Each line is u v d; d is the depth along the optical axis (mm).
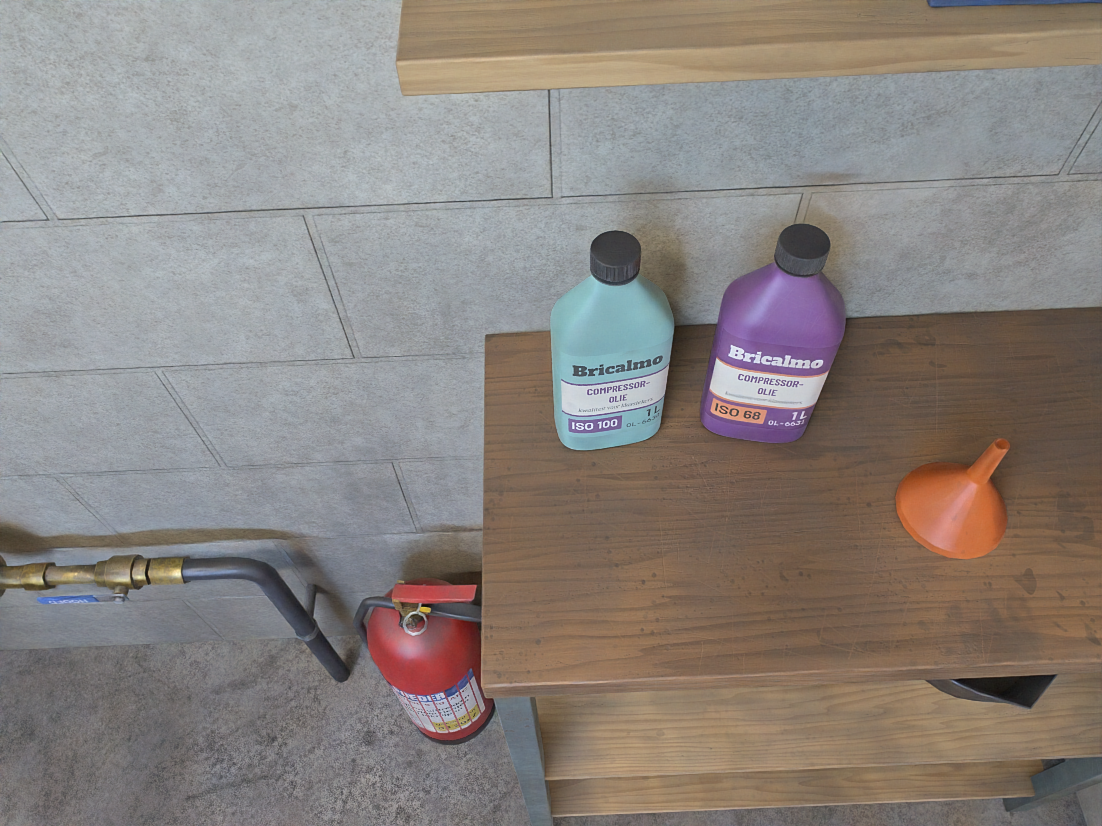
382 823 1466
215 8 594
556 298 858
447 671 1222
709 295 862
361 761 1523
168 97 651
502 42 418
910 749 1114
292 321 873
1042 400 831
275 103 659
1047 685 1073
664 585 737
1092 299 888
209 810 1485
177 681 1610
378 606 1184
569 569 748
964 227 795
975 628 709
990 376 848
